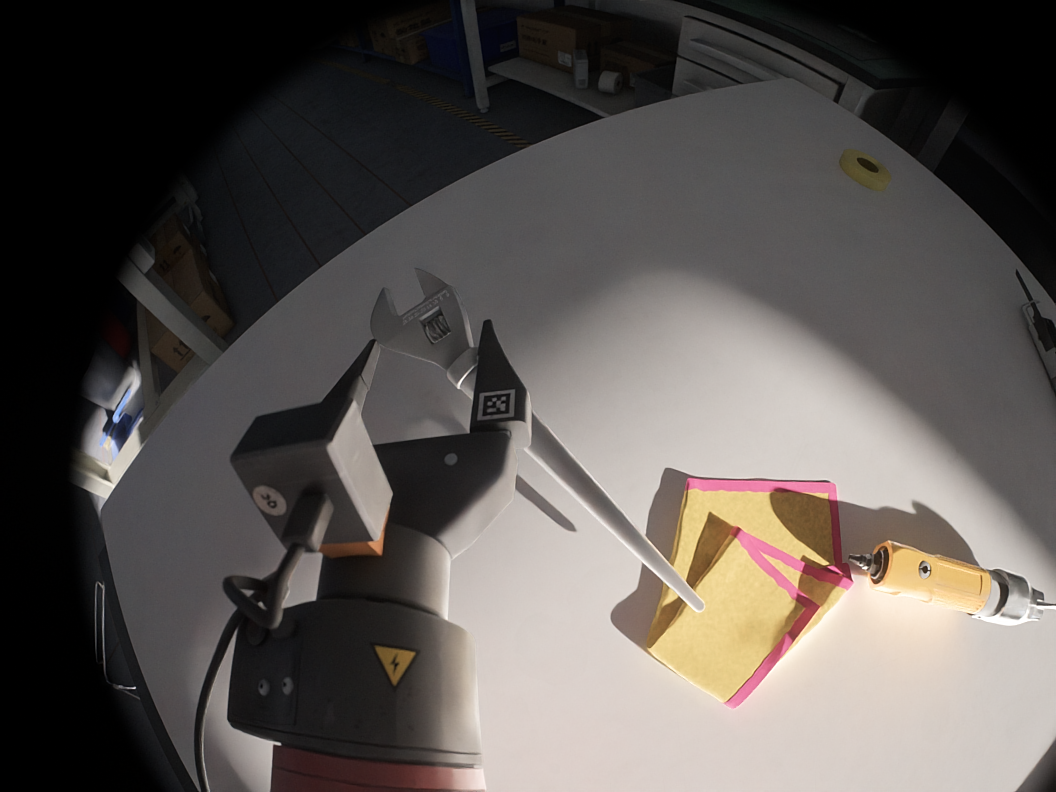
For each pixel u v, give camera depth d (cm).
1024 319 43.3
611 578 33.5
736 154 47.1
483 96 143.9
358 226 132.2
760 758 30.1
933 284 43.0
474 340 38.4
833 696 31.3
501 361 23.6
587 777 29.7
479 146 144.2
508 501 21.1
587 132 47.5
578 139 46.9
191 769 26.8
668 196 44.0
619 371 37.8
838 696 31.3
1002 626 32.6
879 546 32.7
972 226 48.0
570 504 34.8
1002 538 34.9
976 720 30.2
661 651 31.0
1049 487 36.6
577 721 30.8
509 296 39.7
